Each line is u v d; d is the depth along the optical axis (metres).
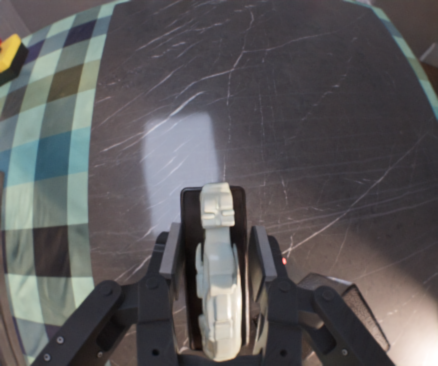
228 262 0.108
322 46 0.278
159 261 0.099
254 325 0.191
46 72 0.256
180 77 0.253
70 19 0.289
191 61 0.260
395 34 0.313
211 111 0.242
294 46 0.274
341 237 0.214
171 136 0.233
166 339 0.059
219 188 0.117
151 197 0.217
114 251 0.203
